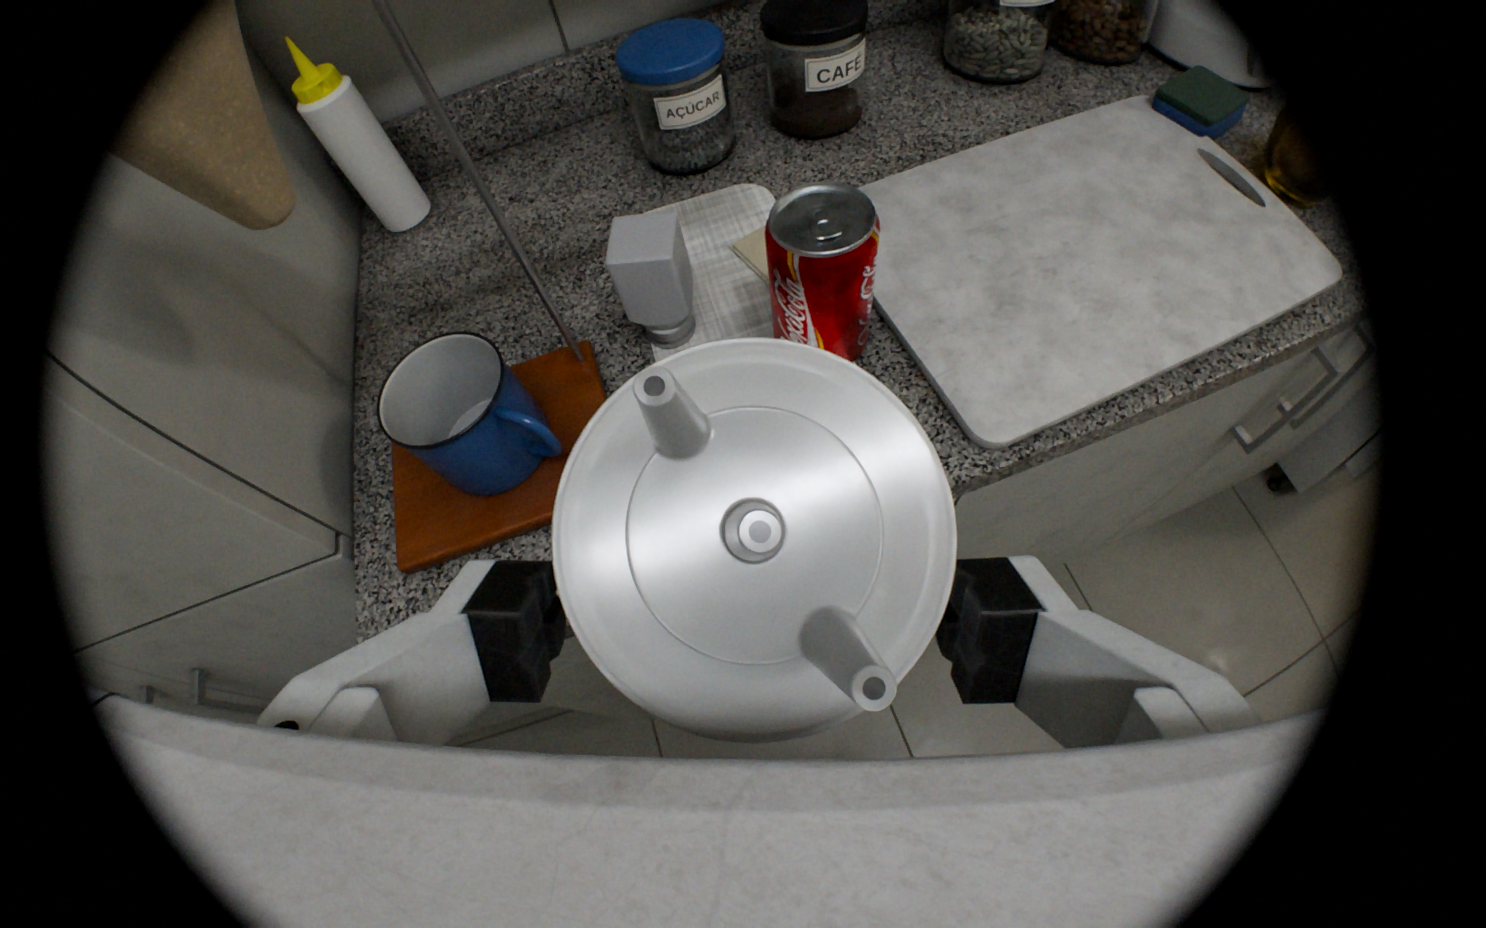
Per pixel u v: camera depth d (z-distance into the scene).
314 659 0.548
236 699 0.582
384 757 0.050
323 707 0.065
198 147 0.176
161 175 0.181
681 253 0.392
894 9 0.612
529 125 0.609
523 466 0.389
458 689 0.084
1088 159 0.470
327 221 0.535
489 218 0.568
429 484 0.412
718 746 1.102
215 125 0.176
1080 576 1.139
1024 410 0.371
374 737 0.065
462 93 0.568
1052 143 0.485
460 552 0.388
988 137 0.516
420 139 0.582
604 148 0.593
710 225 0.509
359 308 0.537
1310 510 1.103
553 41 0.563
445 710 0.083
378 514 0.423
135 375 0.268
